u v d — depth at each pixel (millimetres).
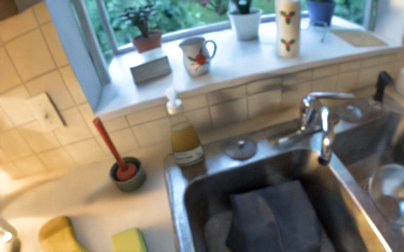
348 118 594
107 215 486
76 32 524
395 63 676
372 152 681
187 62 573
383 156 667
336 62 600
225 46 753
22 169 601
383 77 548
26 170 607
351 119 588
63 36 441
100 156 640
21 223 478
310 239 428
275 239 445
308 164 571
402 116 566
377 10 682
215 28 917
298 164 588
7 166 579
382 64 664
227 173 551
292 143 568
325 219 528
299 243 427
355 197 407
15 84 443
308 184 600
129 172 530
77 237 442
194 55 557
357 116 592
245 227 467
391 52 621
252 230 459
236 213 504
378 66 665
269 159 556
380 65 665
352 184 433
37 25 383
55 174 619
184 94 563
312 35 747
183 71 645
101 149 626
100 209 501
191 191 540
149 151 639
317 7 763
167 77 632
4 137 517
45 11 372
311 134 579
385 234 324
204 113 629
